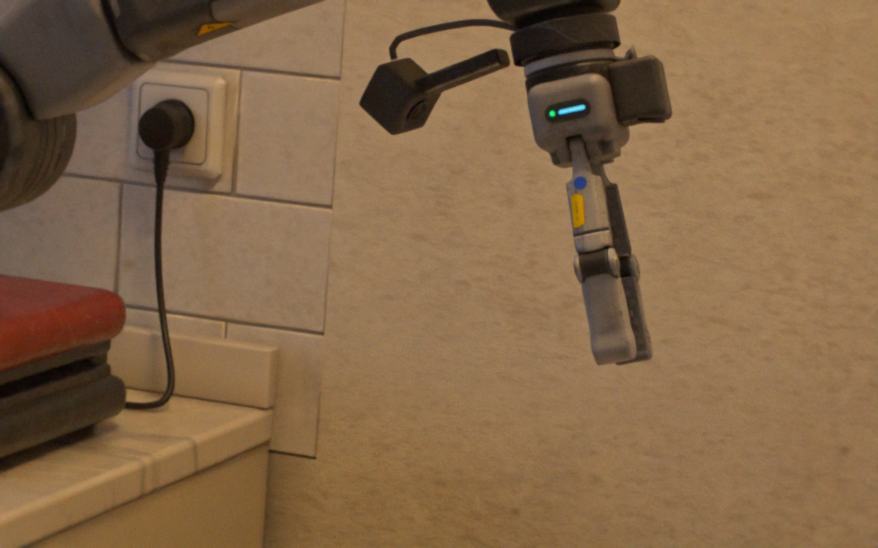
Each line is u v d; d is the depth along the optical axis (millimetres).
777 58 1944
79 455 1905
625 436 2025
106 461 1893
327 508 2123
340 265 2091
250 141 2105
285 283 2110
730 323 1984
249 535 2114
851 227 1941
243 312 2127
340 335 2099
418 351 2077
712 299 1986
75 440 1951
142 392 2137
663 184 1988
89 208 2165
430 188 2055
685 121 1976
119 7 1121
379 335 2087
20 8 1134
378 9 2051
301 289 2106
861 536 1969
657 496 2022
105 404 1955
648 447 2019
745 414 1989
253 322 2126
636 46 1981
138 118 2125
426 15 2038
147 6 1121
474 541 2081
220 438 2027
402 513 2100
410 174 2060
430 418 2081
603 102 1069
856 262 1943
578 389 2034
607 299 1060
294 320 2112
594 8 1090
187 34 1134
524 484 2060
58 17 1129
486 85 2028
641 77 1080
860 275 1944
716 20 1957
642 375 2014
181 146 2115
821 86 1935
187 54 2115
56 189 2173
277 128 2095
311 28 2073
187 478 1989
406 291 2074
